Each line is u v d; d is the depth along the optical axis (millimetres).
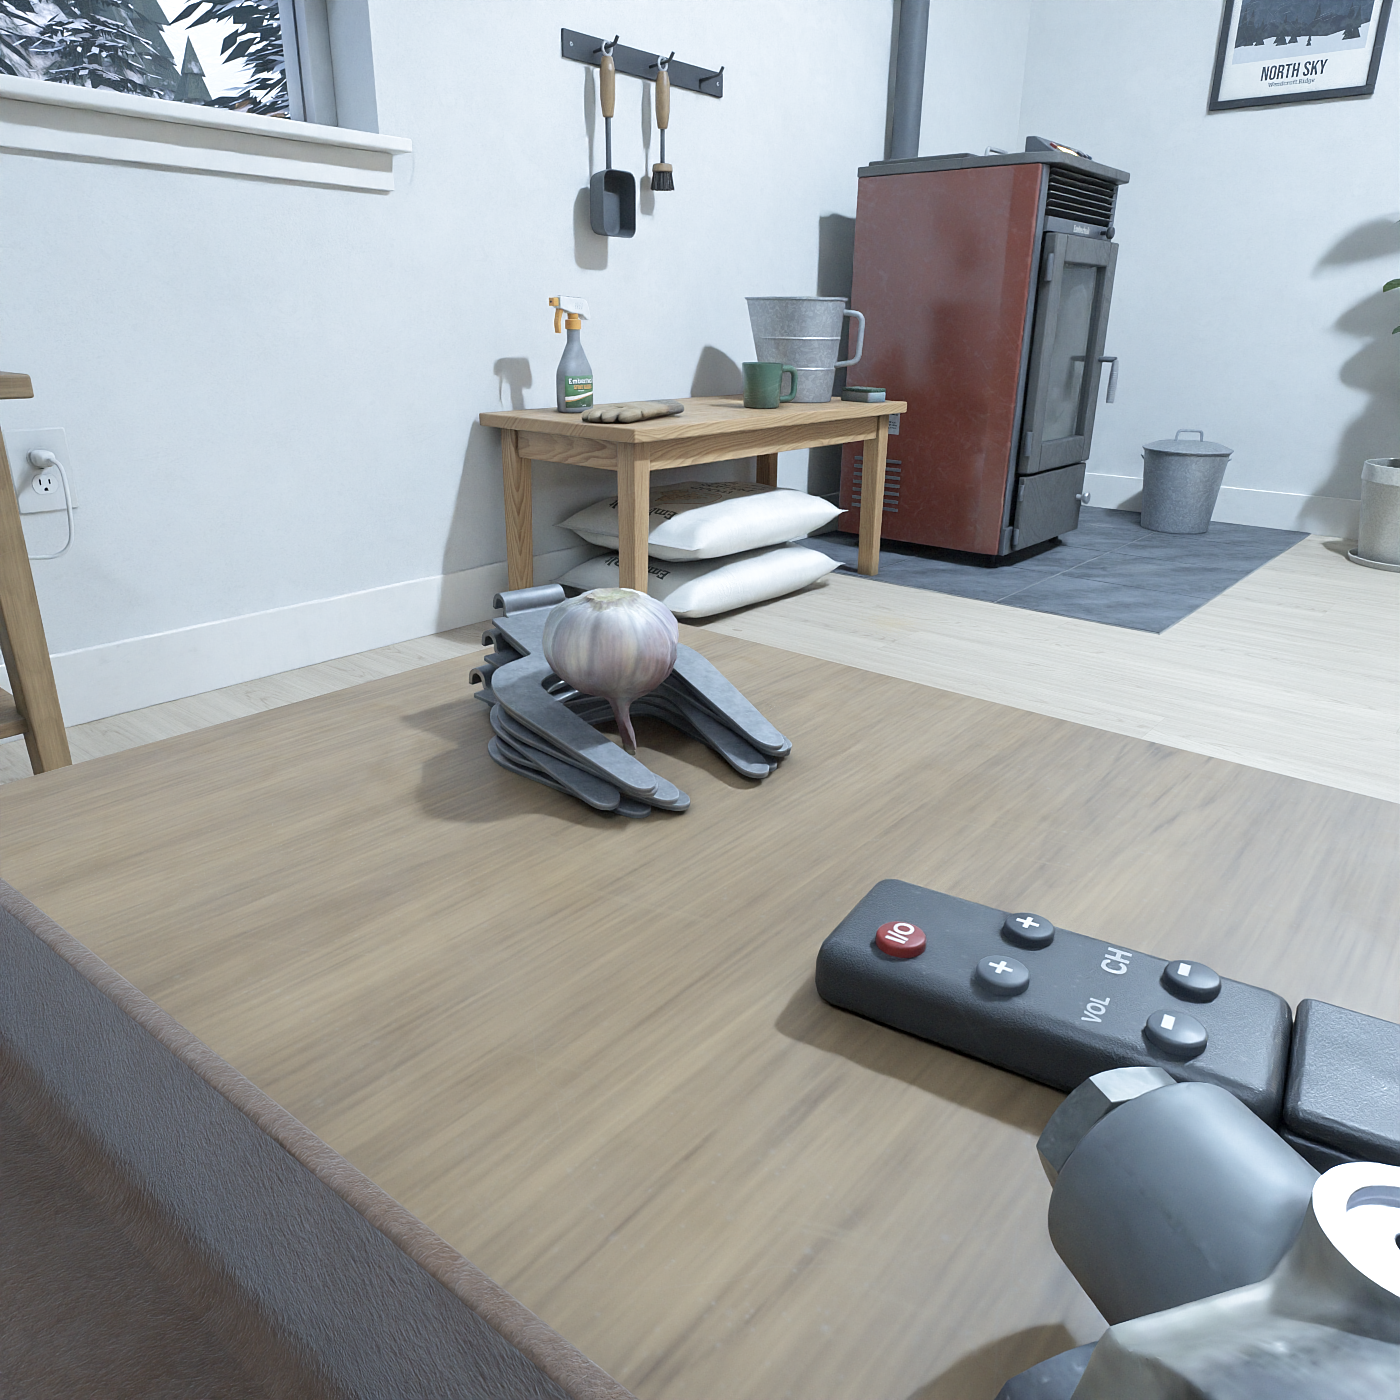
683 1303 191
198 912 313
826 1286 195
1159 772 421
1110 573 2731
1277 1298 133
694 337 2569
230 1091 179
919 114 2926
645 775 377
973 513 2733
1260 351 3286
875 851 355
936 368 2697
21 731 1247
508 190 2056
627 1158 224
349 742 439
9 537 1177
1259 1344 121
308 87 1848
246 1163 177
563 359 2088
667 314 2478
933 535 2825
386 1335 156
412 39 1831
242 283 1703
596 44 2128
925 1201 214
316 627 1937
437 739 444
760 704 489
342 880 332
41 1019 229
